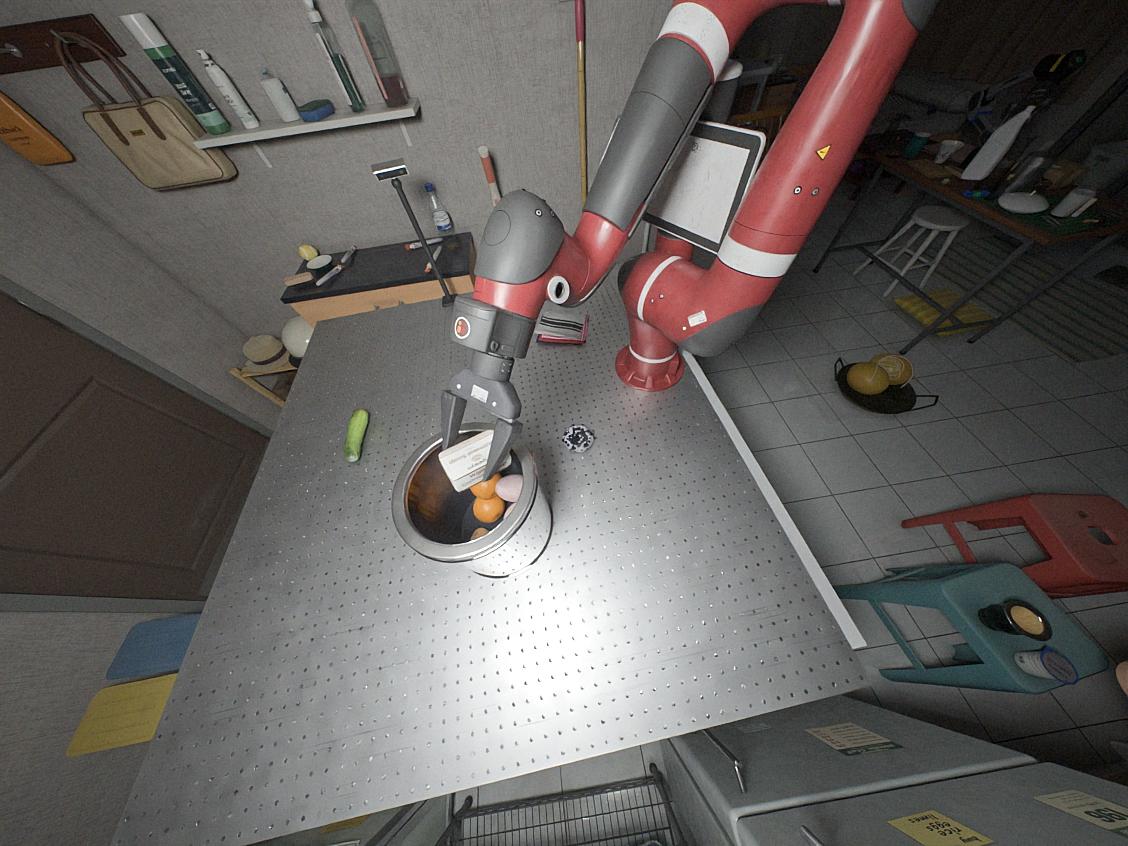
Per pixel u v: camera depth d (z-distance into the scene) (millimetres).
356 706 557
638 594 616
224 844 478
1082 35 2258
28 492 947
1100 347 1854
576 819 1019
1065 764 999
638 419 841
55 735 923
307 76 991
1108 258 2283
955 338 1989
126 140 974
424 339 1095
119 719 931
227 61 944
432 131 1139
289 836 793
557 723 523
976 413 1693
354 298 1291
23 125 949
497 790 1069
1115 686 1085
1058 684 784
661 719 515
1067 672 748
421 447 534
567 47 1019
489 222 333
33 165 1061
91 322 1136
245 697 577
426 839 863
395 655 594
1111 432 1576
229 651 619
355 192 1255
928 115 3020
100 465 1101
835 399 1813
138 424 1217
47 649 933
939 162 1747
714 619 584
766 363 2002
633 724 515
